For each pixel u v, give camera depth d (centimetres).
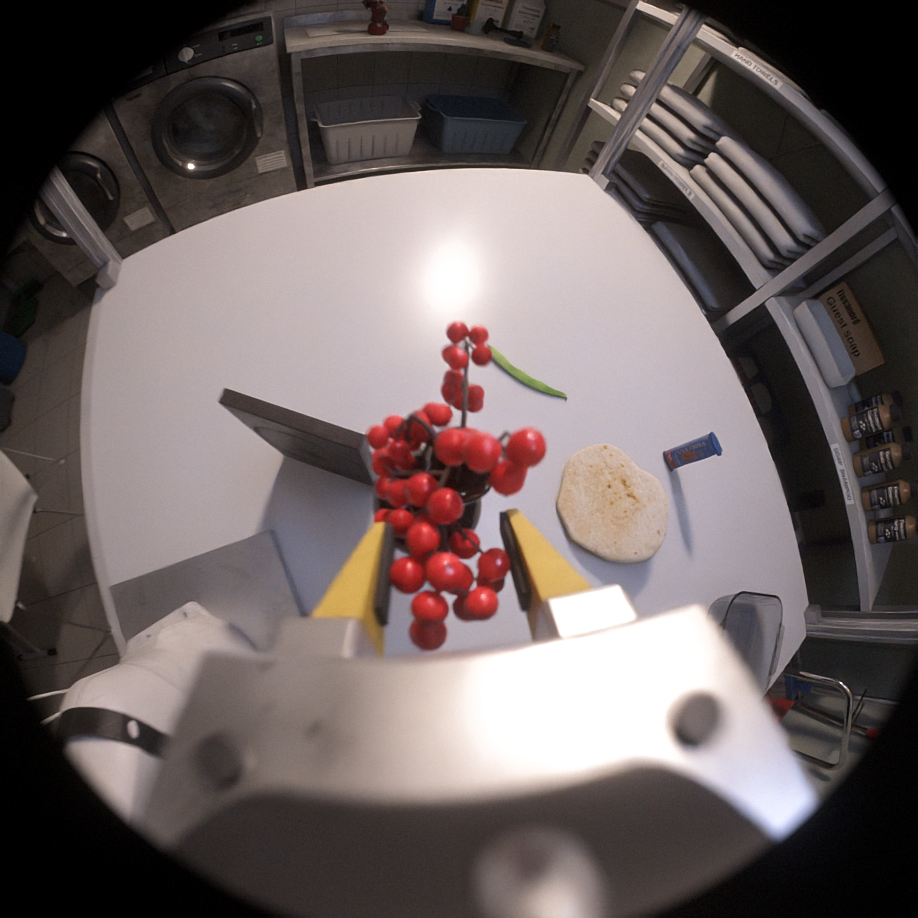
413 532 7.6
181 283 43.8
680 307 65.2
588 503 45.6
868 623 36.3
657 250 69.9
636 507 44.5
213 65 45.4
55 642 65.3
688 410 57.2
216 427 40.2
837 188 40.2
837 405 49.7
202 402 40.4
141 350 39.7
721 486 54.8
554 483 47.8
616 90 85.8
